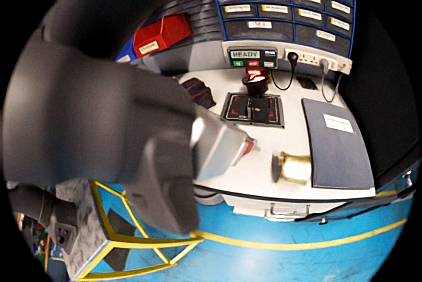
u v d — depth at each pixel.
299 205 0.293
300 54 0.281
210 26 0.439
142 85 0.060
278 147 0.291
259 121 0.346
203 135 0.120
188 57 0.609
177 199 0.076
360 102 0.229
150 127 0.064
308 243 0.656
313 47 0.257
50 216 0.127
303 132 0.297
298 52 0.279
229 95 0.442
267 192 0.239
